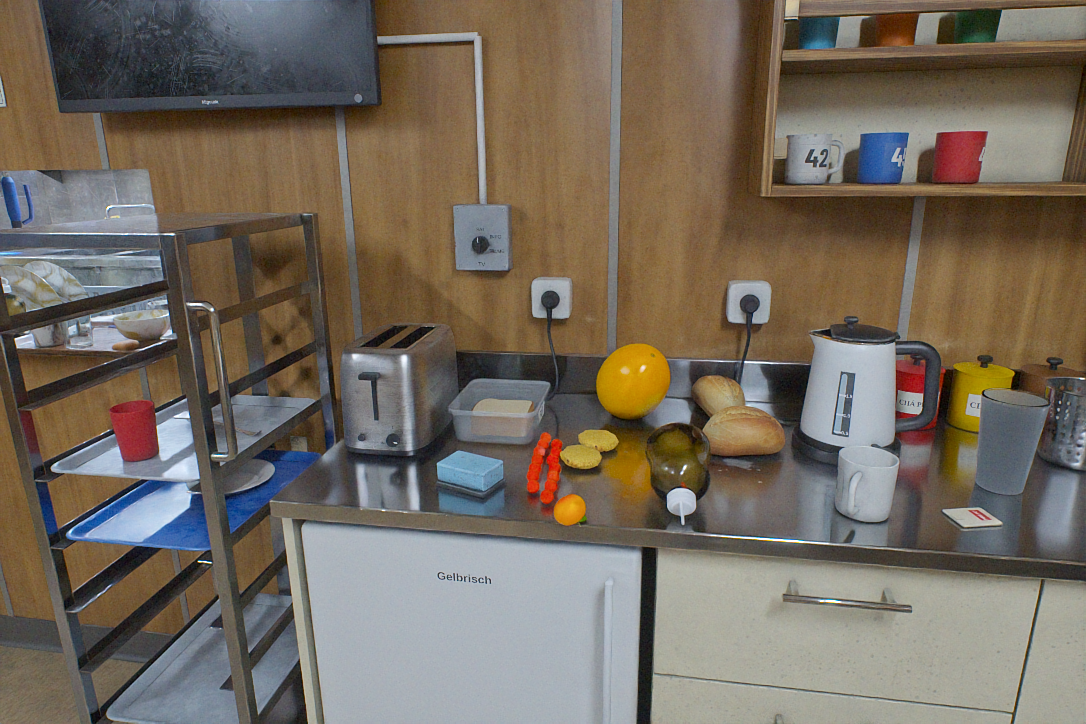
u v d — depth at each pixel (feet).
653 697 3.560
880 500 3.186
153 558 6.299
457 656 3.680
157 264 13.511
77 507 6.288
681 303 4.854
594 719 3.641
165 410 4.802
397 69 4.744
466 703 3.756
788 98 4.361
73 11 4.691
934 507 3.368
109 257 13.732
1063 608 3.065
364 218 5.076
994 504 3.391
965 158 3.936
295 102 4.606
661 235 4.750
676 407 4.782
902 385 4.310
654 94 4.511
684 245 4.742
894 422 3.872
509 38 4.569
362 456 4.032
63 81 4.841
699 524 3.234
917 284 4.556
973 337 4.588
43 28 4.764
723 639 3.398
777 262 4.669
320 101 4.575
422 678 3.760
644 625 5.617
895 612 3.206
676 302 4.858
